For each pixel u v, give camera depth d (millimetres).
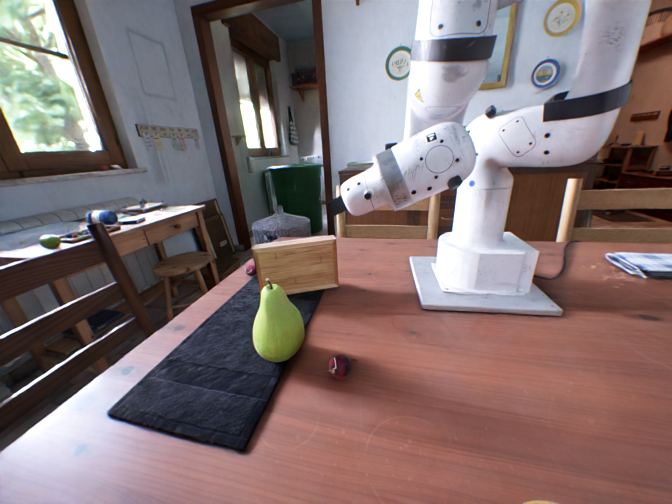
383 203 325
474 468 215
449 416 257
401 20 1838
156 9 2001
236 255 2828
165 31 2086
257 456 235
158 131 2042
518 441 232
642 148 3653
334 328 397
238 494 209
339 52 2002
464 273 439
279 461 230
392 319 409
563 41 1676
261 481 216
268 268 465
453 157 281
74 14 1568
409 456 227
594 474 205
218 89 2396
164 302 1982
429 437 240
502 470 212
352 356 341
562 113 302
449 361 322
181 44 2244
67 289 1014
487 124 376
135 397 297
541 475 207
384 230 972
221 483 217
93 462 238
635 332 346
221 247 2690
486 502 194
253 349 360
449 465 218
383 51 1932
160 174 2092
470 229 430
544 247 632
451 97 272
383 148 2184
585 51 269
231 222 2835
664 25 3118
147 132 1952
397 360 330
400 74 1953
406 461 223
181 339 396
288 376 317
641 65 3695
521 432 239
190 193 2405
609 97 273
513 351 330
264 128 3765
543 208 1672
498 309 402
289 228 2024
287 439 247
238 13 2148
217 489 213
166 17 2089
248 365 333
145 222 1342
